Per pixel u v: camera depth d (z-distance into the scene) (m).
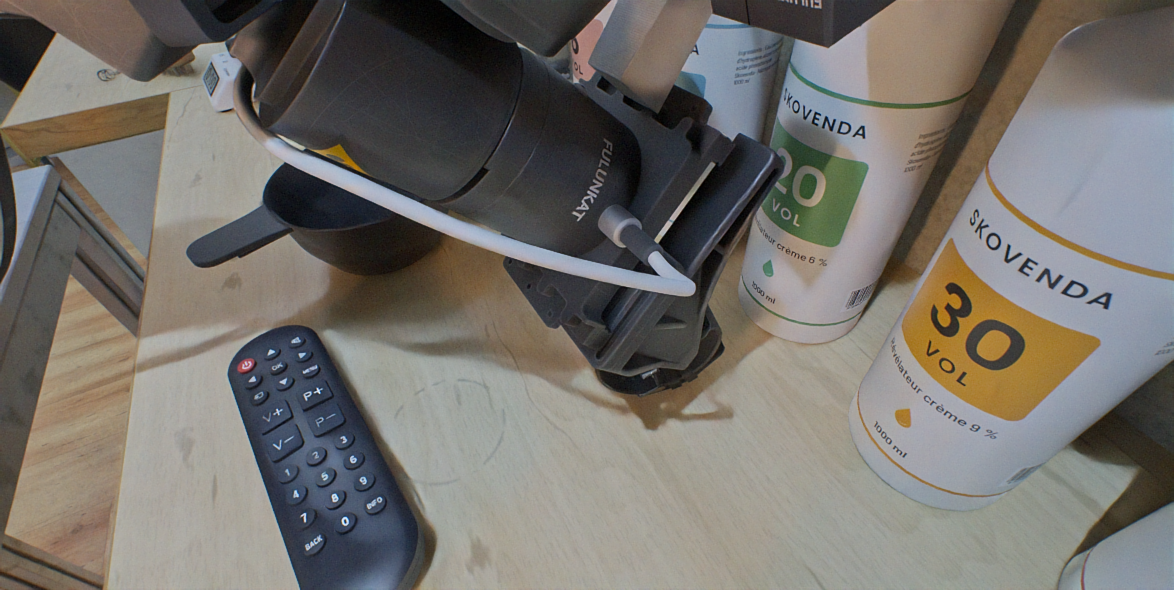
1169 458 0.270
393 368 0.328
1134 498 0.256
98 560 1.117
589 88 0.219
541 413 0.301
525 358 0.329
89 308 1.650
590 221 0.179
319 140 0.131
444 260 0.397
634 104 0.206
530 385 0.315
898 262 0.378
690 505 0.262
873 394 0.256
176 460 0.289
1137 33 0.140
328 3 0.112
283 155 0.130
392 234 0.346
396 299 0.370
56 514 1.190
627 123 0.197
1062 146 0.148
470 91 0.136
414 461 0.284
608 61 0.180
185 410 0.312
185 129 0.558
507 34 0.118
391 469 0.281
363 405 0.310
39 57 1.565
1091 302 0.158
